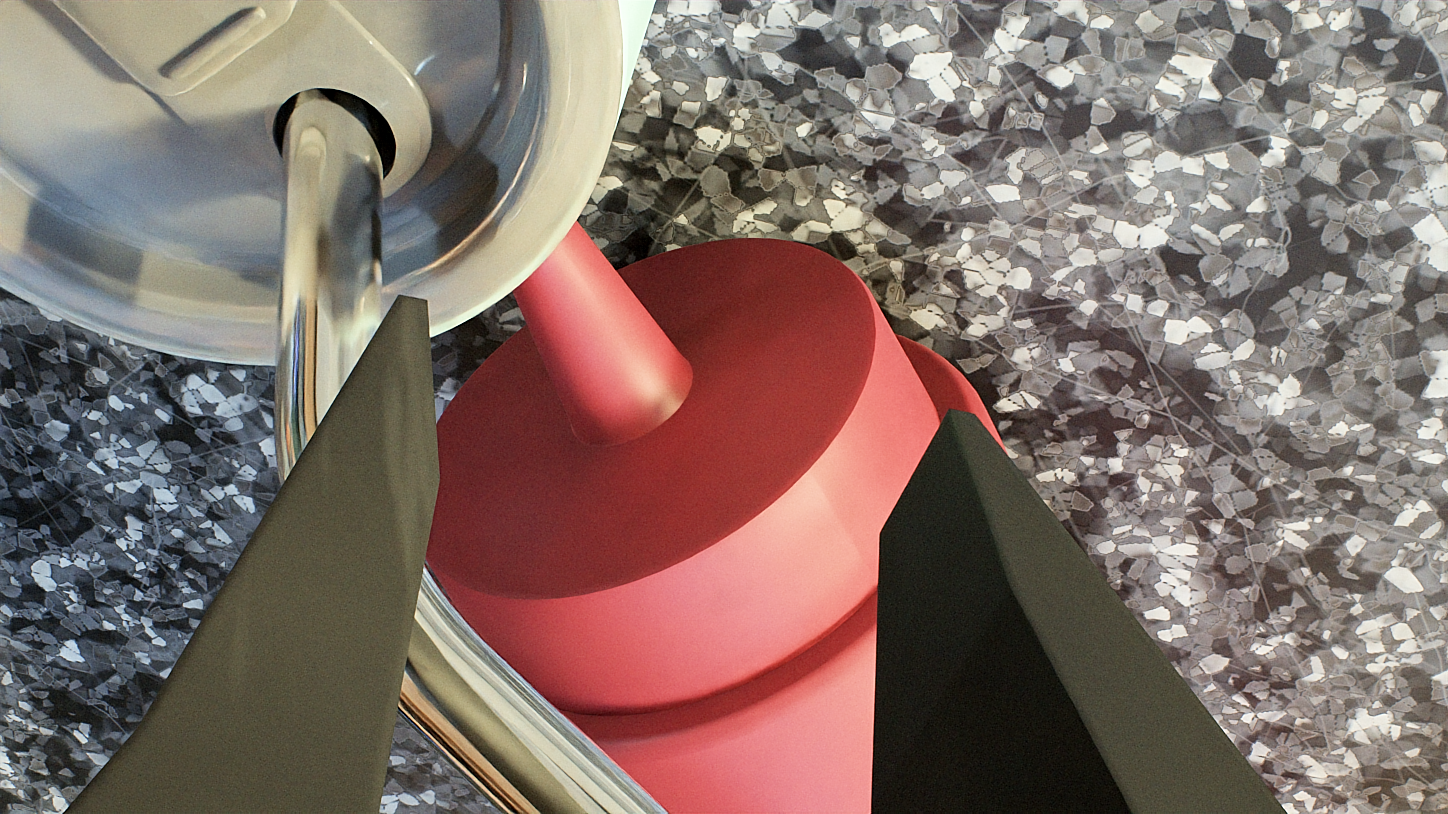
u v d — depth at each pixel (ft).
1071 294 0.846
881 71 0.799
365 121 0.513
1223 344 0.850
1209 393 0.865
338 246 0.495
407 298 0.436
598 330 0.749
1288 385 0.858
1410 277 0.820
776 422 0.747
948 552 0.451
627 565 0.730
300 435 0.474
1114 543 0.918
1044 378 0.872
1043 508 0.447
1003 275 0.845
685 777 0.753
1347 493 0.886
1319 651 0.939
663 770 0.752
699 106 0.819
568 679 0.758
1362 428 0.865
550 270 0.737
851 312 0.772
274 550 0.370
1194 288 0.837
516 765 0.444
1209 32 0.771
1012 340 0.863
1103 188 0.816
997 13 0.778
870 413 0.746
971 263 0.844
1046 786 0.408
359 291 0.492
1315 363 0.850
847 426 0.738
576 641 0.744
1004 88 0.796
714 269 0.817
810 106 0.812
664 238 0.857
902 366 0.774
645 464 0.756
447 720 0.449
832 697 0.742
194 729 0.335
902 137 0.815
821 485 0.732
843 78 0.803
